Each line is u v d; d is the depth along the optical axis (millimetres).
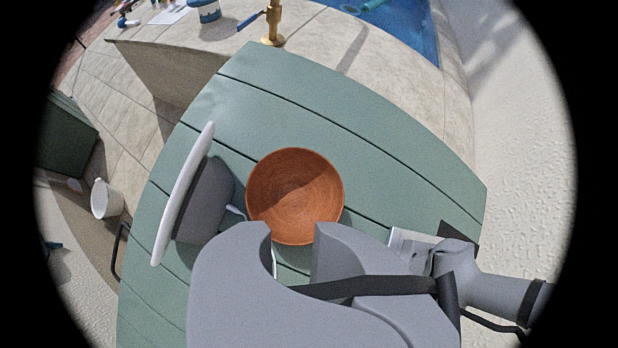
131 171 1057
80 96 1014
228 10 485
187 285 237
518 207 246
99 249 560
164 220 151
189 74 662
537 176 197
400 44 553
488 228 340
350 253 73
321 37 490
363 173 313
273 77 327
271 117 310
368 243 77
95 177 956
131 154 1079
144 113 1157
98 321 219
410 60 537
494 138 407
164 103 1200
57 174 523
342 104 334
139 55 585
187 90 838
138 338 172
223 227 267
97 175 965
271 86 322
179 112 1206
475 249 320
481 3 403
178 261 243
